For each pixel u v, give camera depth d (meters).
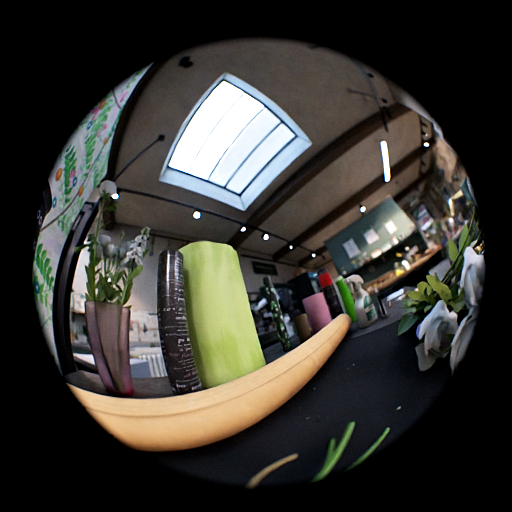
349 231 2.151
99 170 0.211
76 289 0.682
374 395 0.064
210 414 0.069
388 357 0.117
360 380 0.110
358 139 1.149
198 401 0.080
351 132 1.132
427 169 1.299
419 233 1.057
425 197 2.335
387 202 1.570
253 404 0.096
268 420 0.095
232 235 3.052
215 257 0.391
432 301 0.084
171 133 0.899
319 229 3.365
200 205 2.071
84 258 0.923
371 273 1.796
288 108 0.930
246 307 0.379
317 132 1.263
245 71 0.393
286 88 0.649
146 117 0.535
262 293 3.208
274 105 0.927
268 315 2.205
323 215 3.167
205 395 0.092
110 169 0.715
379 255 1.582
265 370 0.153
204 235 2.776
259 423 0.090
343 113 0.889
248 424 0.076
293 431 0.064
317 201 2.662
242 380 0.130
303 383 0.149
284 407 0.119
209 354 0.257
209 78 0.400
